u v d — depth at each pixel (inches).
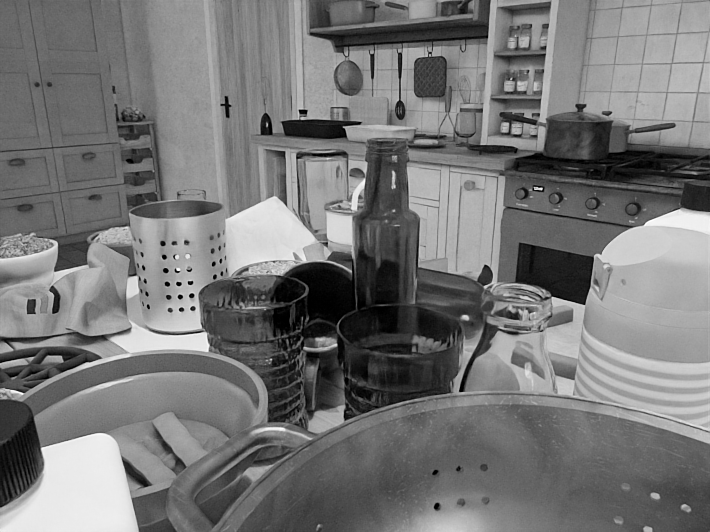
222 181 166.02
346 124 104.83
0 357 20.33
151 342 22.95
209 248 23.09
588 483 9.99
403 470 9.82
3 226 150.83
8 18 141.71
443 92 103.99
